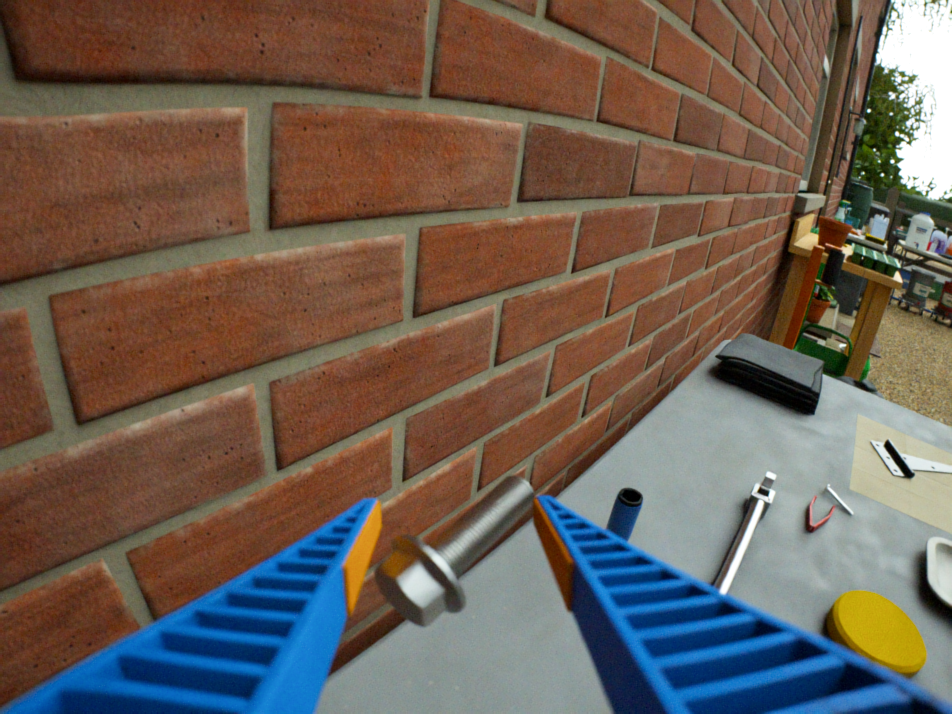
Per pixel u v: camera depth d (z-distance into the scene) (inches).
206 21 7.37
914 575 18.97
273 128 9.41
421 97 12.00
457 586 4.96
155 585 10.39
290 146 9.78
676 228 30.08
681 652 2.76
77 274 7.39
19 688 8.24
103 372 8.21
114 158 7.14
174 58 7.24
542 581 18.44
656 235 27.71
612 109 19.22
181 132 7.93
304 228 10.94
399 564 5.09
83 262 7.35
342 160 10.89
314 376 12.53
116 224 7.59
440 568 4.95
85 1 5.85
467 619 16.52
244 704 2.02
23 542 7.56
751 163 41.54
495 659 15.16
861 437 30.64
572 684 14.50
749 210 45.85
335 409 13.47
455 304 15.99
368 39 10.10
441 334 15.93
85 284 7.56
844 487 25.30
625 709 2.56
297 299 11.33
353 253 12.15
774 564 19.83
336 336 12.62
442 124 12.78
